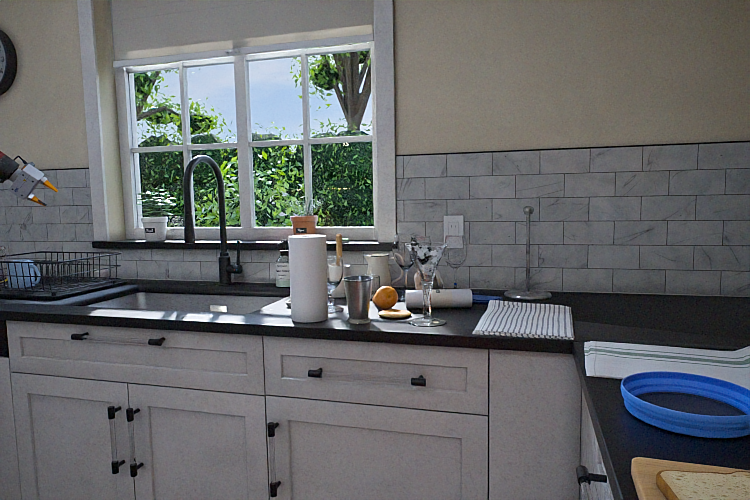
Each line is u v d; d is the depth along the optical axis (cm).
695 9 158.5
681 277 166.2
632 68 164.7
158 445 154.5
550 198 174.4
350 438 137.4
